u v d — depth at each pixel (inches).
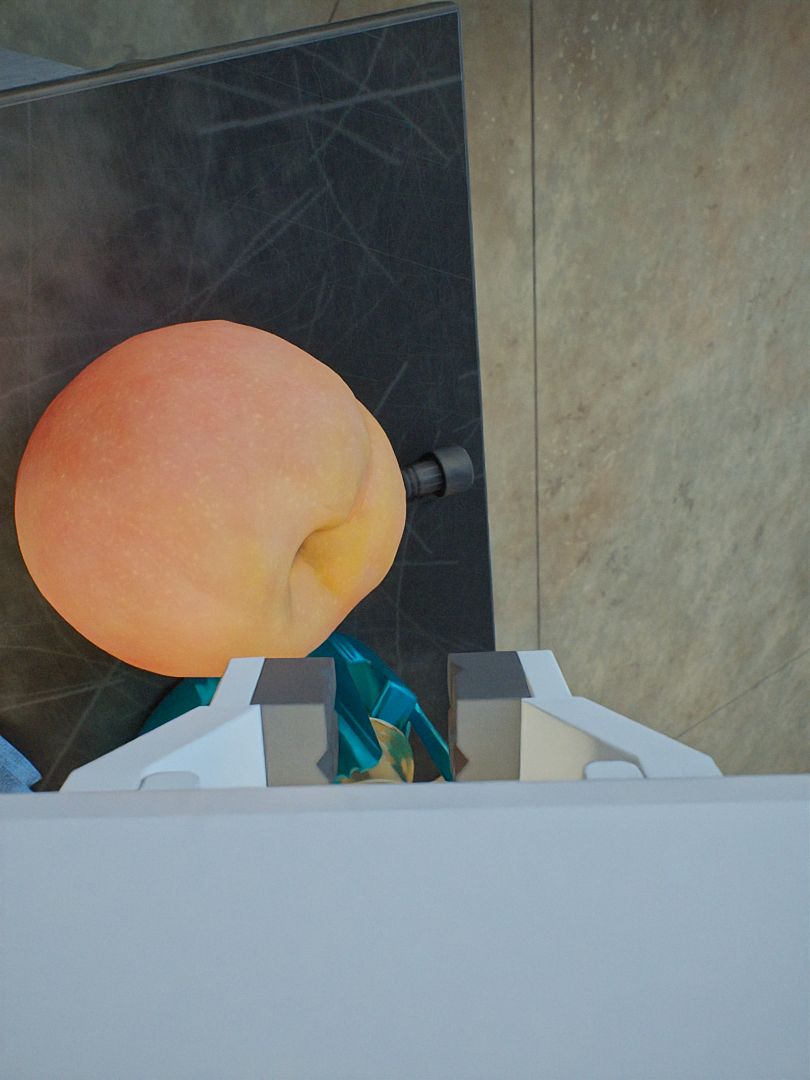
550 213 56.59
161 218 7.43
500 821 2.62
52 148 6.73
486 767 4.29
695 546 87.04
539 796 2.77
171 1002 2.01
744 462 84.30
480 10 47.16
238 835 2.59
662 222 62.48
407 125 8.24
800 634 111.83
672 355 70.43
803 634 112.35
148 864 2.47
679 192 61.93
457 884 2.36
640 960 2.09
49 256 7.10
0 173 6.62
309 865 2.45
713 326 71.45
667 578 87.15
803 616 109.58
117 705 9.77
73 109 6.68
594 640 85.41
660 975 2.05
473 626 12.62
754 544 93.46
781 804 2.67
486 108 50.30
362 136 8.05
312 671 4.52
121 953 2.15
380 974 2.07
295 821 2.65
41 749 9.50
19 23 36.41
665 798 2.73
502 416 63.35
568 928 2.20
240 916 2.27
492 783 2.89
